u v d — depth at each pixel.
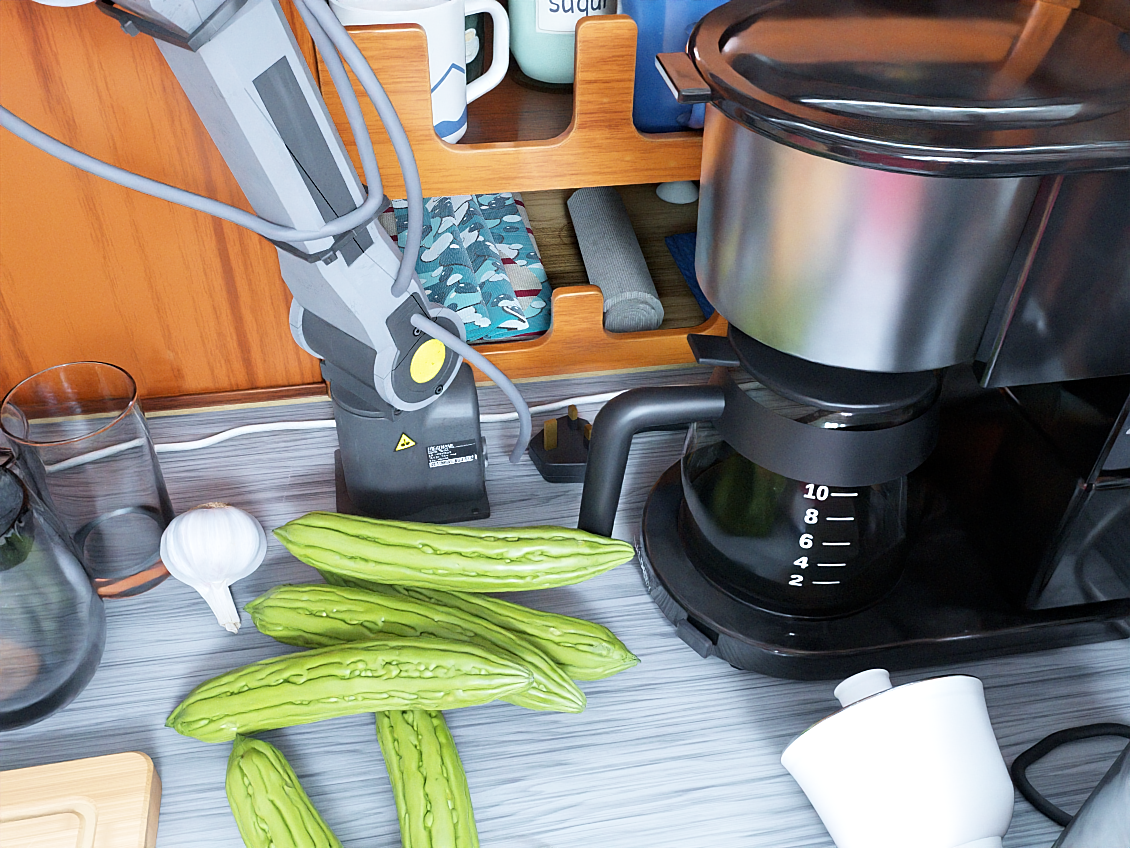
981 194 0.366
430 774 0.465
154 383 0.695
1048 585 0.528
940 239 0.377
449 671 0.469
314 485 0.658
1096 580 0.533
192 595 0.587
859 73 0.376
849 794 0.433
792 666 0.533
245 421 0.705
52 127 0.572
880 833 0.423
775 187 0.389
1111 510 0.495
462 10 0.612
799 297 0.410
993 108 0.357
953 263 0.386
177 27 0.379
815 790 0.451
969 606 0.552
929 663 0.546
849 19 0.420
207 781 0.499
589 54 0.591
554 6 0.690
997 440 0.548
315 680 0.482
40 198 0.597
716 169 0.419
